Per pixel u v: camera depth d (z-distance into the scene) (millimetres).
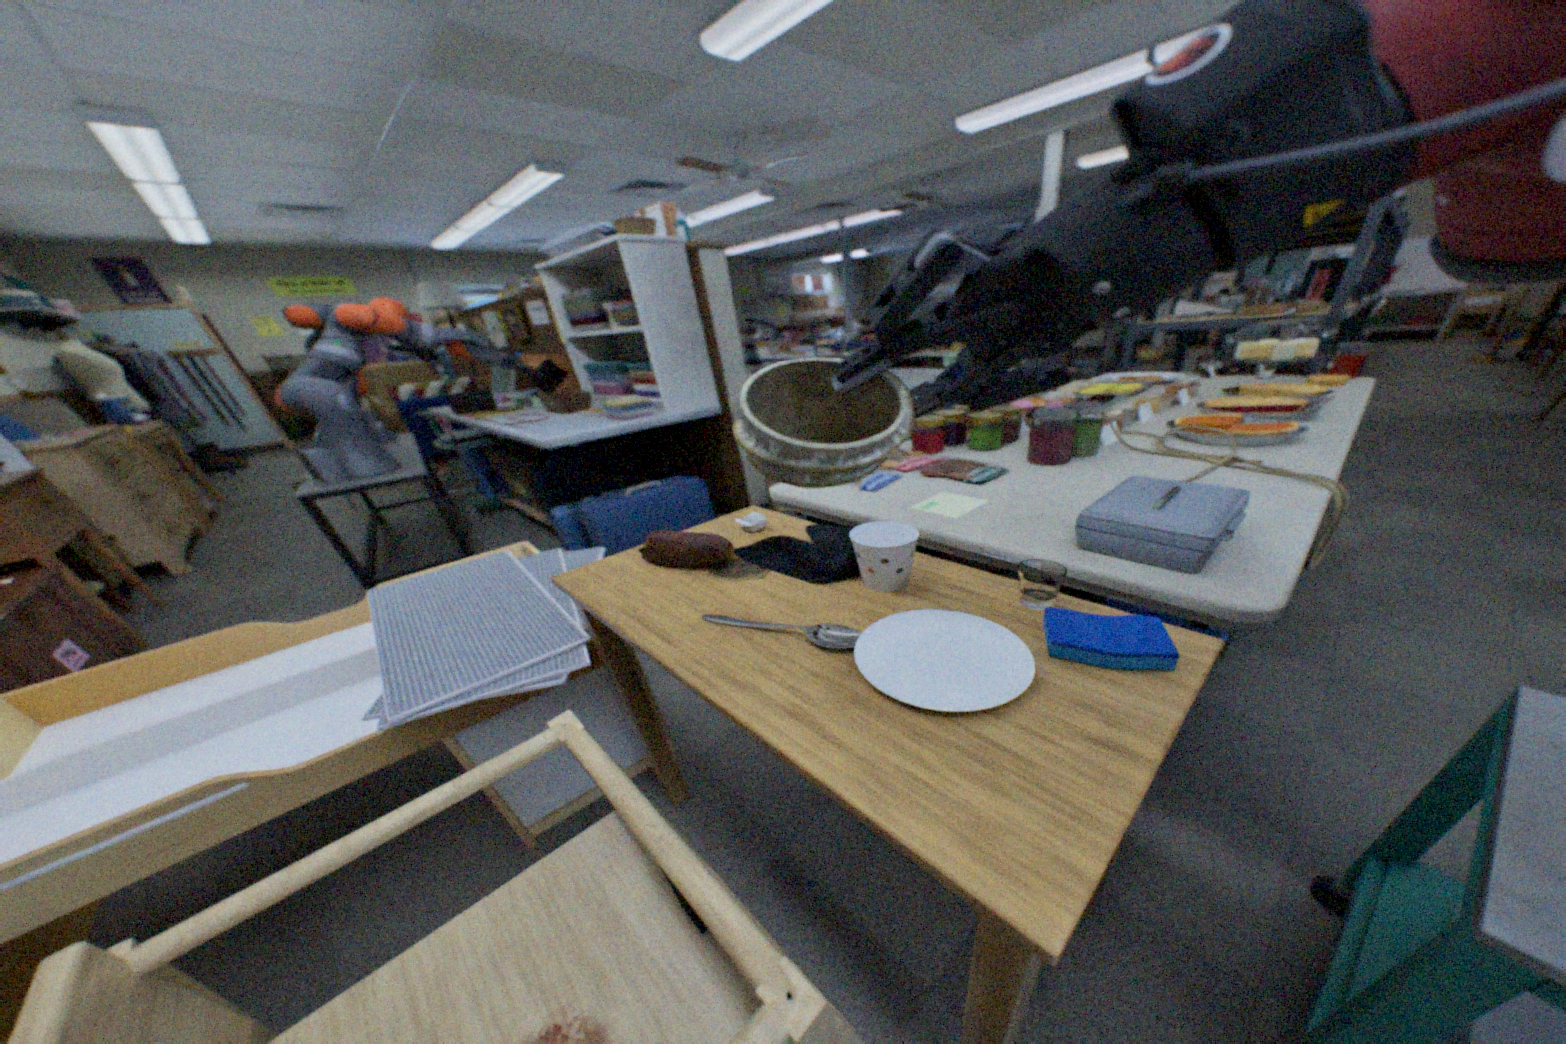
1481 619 1366
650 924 455
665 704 1308
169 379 4611
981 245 287
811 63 2754
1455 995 368
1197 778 990
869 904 825
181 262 5572
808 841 933
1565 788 424
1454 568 1608
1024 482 913
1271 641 1350
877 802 354
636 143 3687
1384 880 642
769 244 8359
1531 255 223
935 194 5248
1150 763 366
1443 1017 380
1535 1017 457
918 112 3555
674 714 1271
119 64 2251
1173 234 202
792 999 268
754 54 2614
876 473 984
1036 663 477
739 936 297
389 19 2104
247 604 2059
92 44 2103
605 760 431
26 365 3711
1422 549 1733
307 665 976
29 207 3944
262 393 6296
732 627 575
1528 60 153
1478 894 365
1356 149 153
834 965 751
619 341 2503
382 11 2052
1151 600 569
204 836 629
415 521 2909
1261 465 871
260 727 819
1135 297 224
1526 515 1904
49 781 709
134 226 4668
